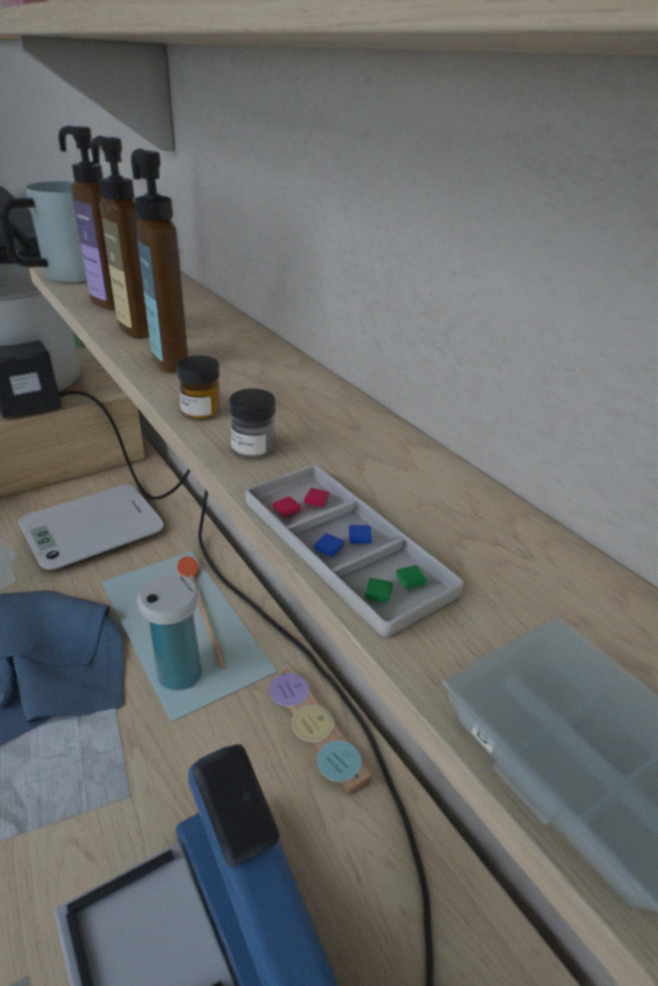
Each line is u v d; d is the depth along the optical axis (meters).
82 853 0.596
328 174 0.534
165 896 0.527
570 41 0.185
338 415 0.540
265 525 0.409
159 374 0.594
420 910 0.568
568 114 0.340
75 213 0.695
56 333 1.036
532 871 0.252
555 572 0.383
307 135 0.544
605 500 0.391
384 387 0.553
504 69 0.365
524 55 0.352
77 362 1.120
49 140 1.296
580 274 0.361
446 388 0.485
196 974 0.484
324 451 0.490
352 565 0.366
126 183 0.591
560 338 0.385
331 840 0.616
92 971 0.482
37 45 0.659
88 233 0.690
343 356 0.595
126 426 1.117
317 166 0.544
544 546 0.403
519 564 0.388
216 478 0.452
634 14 0.131
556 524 0.423
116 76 0.711
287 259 0.631
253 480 0.452
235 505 0.428
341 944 0.544
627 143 0.318
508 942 0.550
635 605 0.362
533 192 0.372
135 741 0.695
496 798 0.263
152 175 0.514
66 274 0.803
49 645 0.787
